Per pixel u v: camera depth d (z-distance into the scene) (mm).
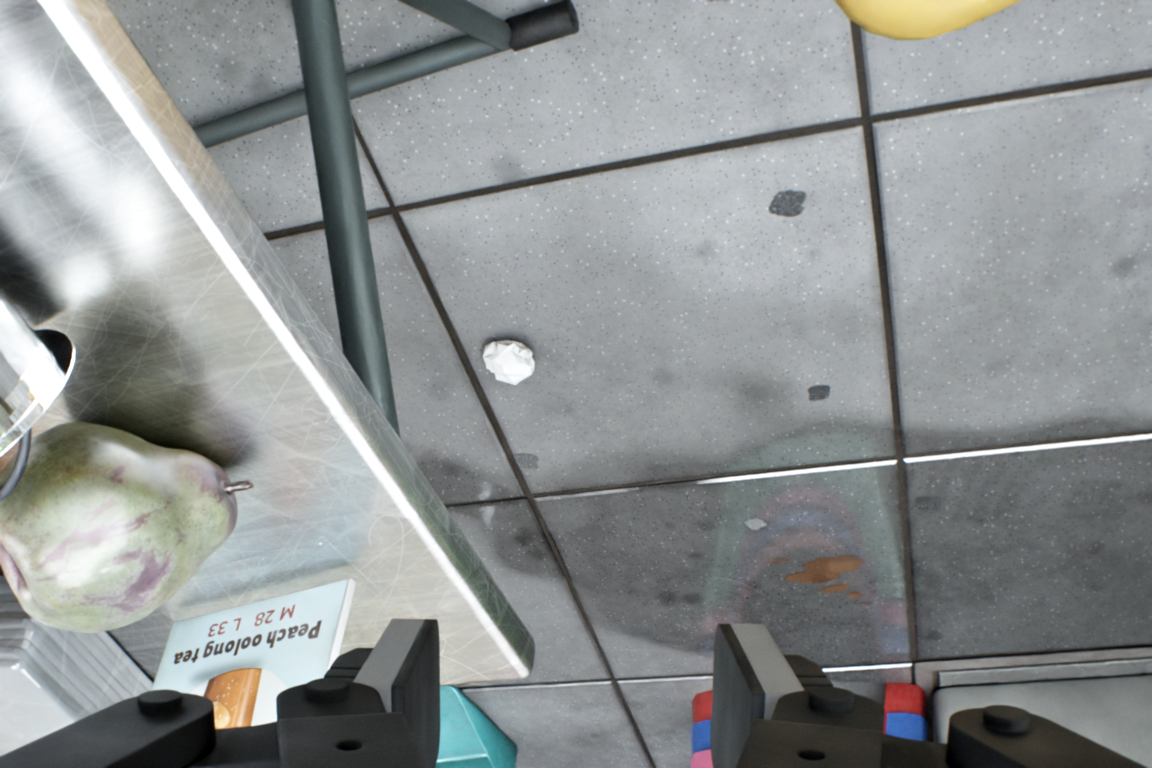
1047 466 1136
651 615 1453
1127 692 1396
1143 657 1384
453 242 1021
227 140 938
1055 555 1247
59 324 375
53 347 360
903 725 1464
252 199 1011
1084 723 1393
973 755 118
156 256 345
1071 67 799
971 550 1262
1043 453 1122
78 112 305
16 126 312
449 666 520
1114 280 941
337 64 507
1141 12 756
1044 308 978
